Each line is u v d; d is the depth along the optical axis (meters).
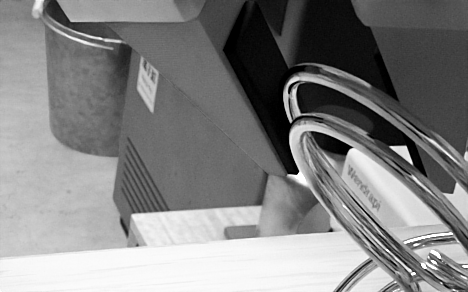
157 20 0.140
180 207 1.549
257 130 0.159
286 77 0.143
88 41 1.891
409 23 0.120
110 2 0.141
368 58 1.198
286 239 0.291
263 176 1.274
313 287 0.275
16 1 2.621
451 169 0.122
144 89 1.654
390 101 0.125
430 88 0.132
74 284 0.266
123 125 1.773
